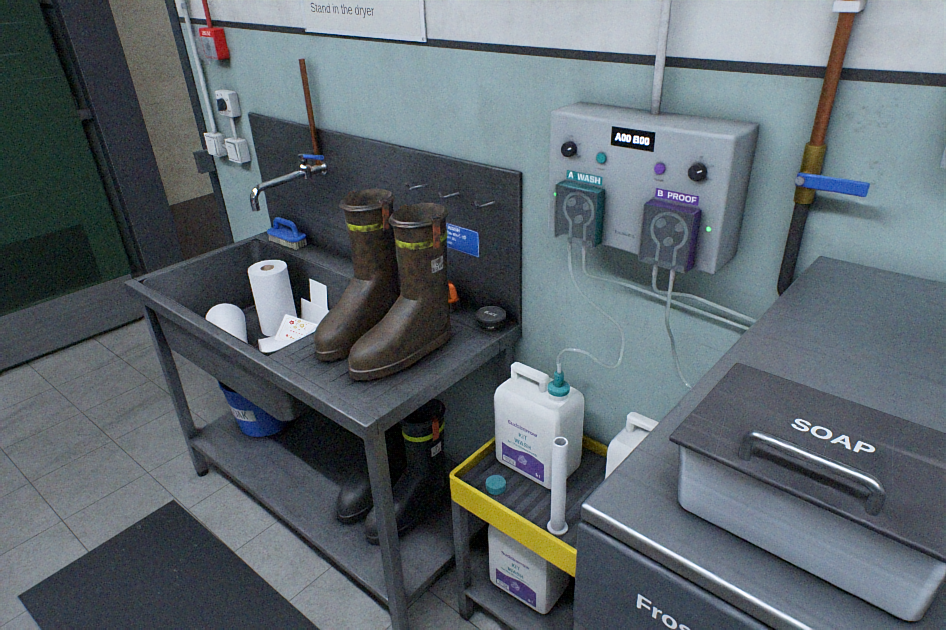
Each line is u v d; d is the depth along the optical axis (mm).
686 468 628
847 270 1103
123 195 3311
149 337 3415
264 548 2189
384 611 1966
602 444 1748
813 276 1089
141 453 2629
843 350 898
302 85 1999
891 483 557
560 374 1544
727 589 587
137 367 3173
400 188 1872
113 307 3447
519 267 1690
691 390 833
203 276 2258
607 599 700
